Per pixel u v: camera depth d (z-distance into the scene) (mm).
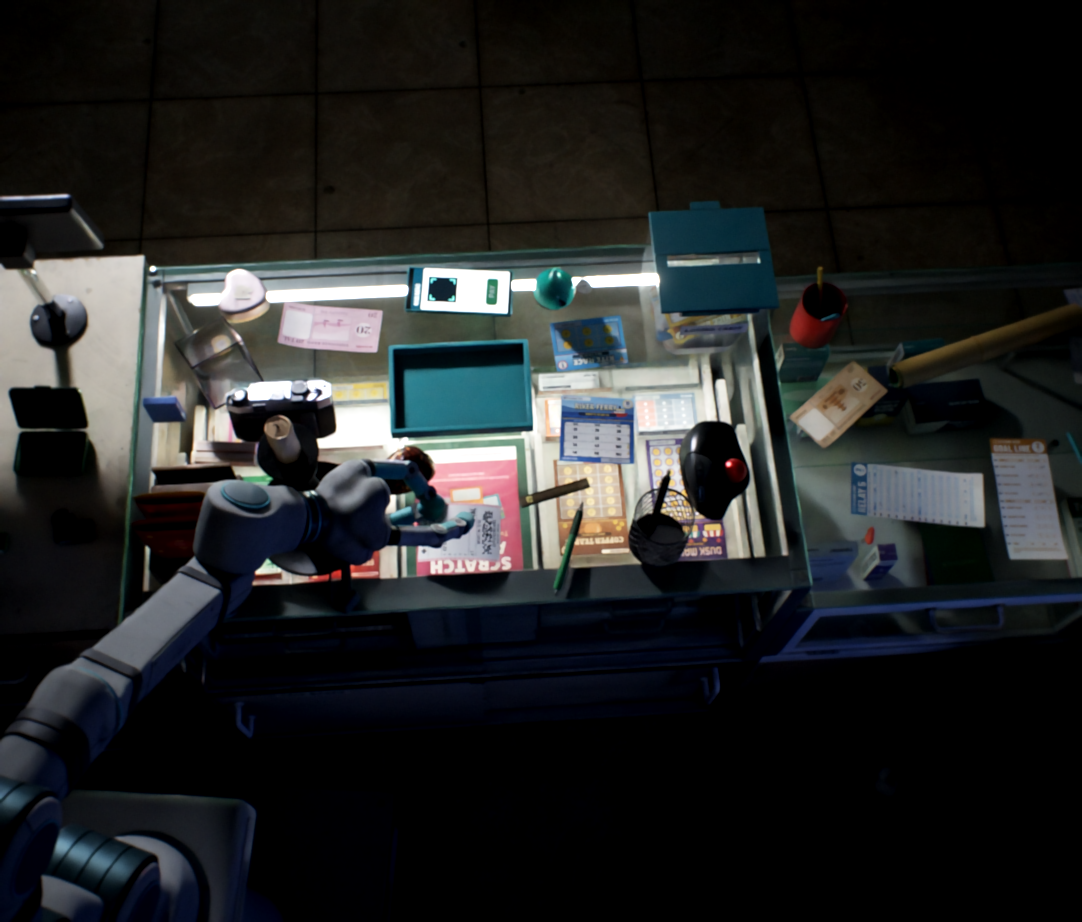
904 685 2284
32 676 1813
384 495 1432
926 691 2348
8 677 1810
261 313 1794
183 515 1528
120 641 1190
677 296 1622
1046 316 1903
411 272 1822
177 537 1502
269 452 1459
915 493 1824
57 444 1700
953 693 2382
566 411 1745
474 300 1805
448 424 1728
